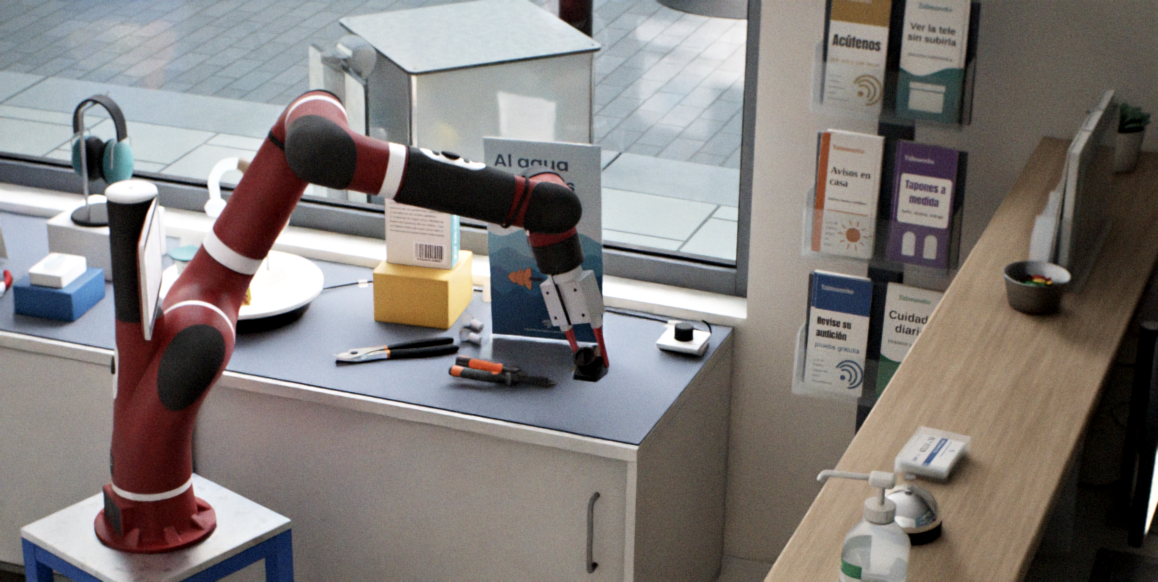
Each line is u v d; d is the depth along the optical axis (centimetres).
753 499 463.4
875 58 387.6
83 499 454.5
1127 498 352.0
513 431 410.4
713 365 438.1
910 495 275.0
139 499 394.7
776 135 426.0
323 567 443.3
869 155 396.6
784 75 420.0
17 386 447.6
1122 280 346.0
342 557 440.5
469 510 425.0
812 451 453.6
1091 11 393.7
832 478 289.4
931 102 387.0
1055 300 332.9
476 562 429.8
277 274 453.1
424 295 441.9
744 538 468.3
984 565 271.2
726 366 446.8
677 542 438.2
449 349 434.2
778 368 448.0
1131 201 375.0
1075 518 351.1
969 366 318.5
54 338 439.7
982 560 272.2
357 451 428.0
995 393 311.2
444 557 431.9
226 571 398.9
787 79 420.1
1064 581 334.7
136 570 390.8
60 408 446.1
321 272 454.4
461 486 423.2
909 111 388.9
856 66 389.3
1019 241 358.5
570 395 420.1
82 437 447.4
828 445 451.7
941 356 321.1
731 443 459.4
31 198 497.8
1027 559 273.5
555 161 415.4
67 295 443.5
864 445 297.4
